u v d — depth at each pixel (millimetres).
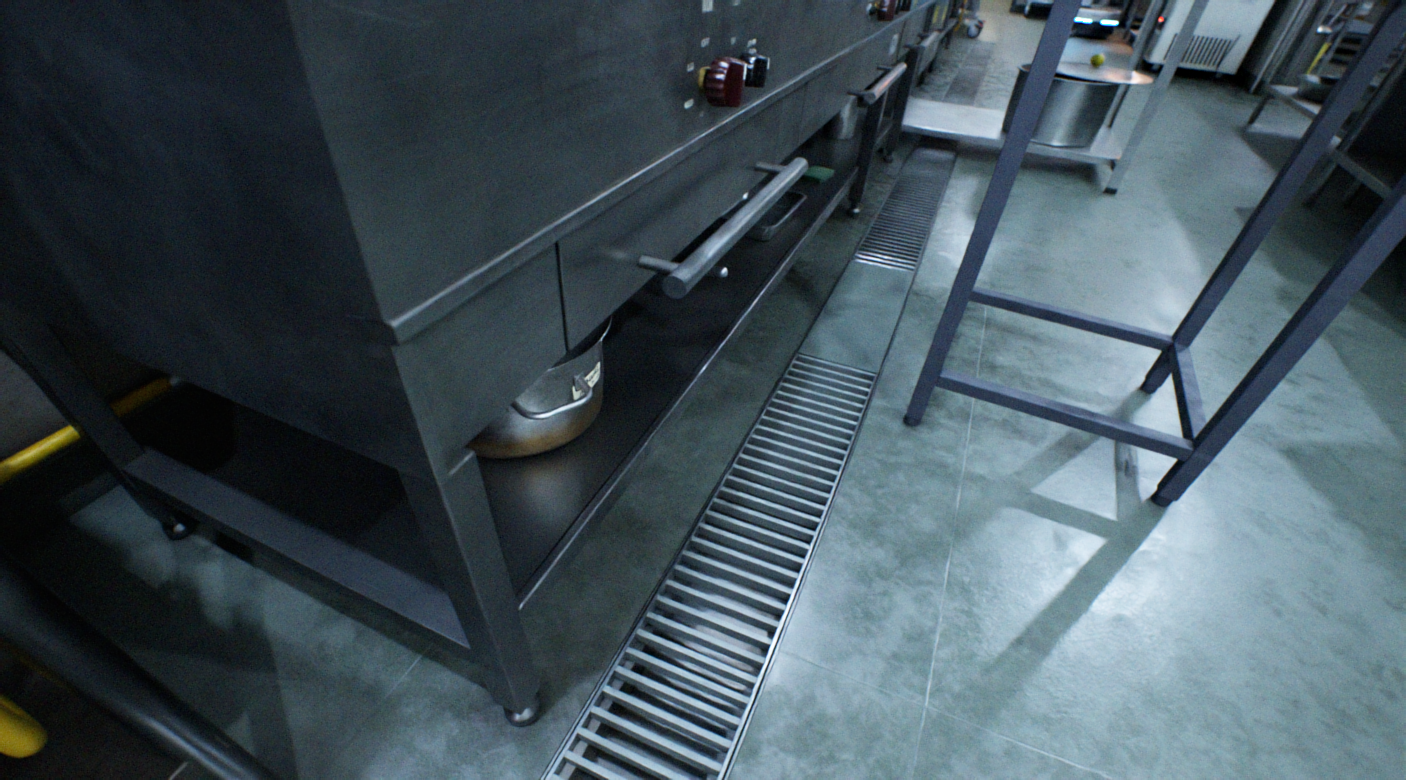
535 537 736
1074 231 1974
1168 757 706
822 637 825
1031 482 1066
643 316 1136
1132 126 3169
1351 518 1017
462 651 636
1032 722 739
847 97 1290
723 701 845
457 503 443
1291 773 692
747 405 1208
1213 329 1512
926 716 743
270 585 853
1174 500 1011
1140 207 2187
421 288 342
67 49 298
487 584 520
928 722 737
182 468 799
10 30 308
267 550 720
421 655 784
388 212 304
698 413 1184
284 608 826
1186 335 1187
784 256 1355
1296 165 960
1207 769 696
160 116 299
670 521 975
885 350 1379
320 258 315
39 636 358
